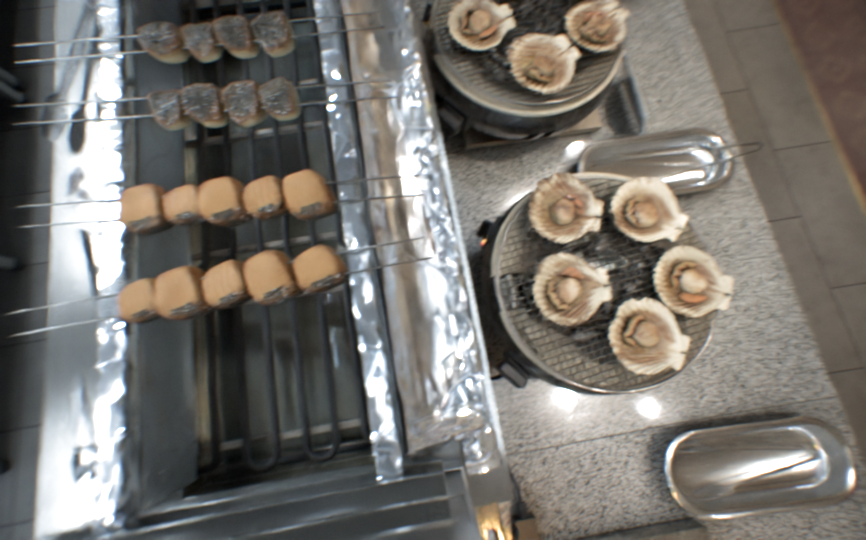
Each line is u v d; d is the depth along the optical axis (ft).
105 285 1.360
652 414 2.144
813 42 5.712
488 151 2.480
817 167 5.282
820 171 5.270
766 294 2.296
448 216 1.694
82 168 1.778
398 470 1.238
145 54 1.681
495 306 1.824
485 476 1.513
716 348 2.225
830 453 2.064
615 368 1.673
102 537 1.148
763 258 2.343
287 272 1.344
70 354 1.600
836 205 5.165
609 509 2.040
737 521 2.036
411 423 1.403
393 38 1.910
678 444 2.002
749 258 2.343
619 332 1.679
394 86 1.853
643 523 2.028
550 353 1.738
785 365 2.209
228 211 1.381
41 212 5.049
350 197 1.443
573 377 1.664
